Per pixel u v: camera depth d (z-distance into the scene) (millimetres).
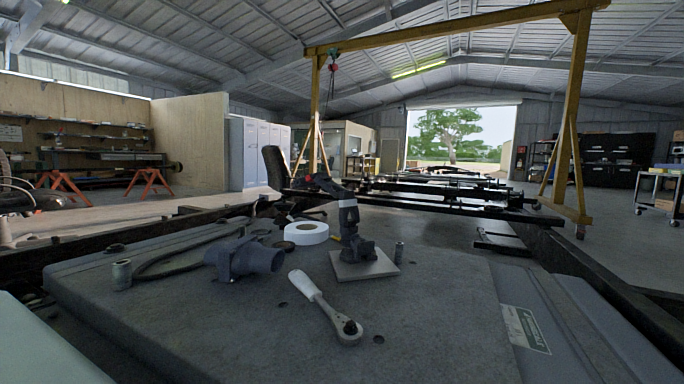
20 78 3545
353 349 358
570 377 328
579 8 2506
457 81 8464
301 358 339
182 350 346
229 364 326
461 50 6059
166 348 352
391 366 331
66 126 4000
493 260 1665
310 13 3917
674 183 6015
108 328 427
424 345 370
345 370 322
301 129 8123
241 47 4578
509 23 2827
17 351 342
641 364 353
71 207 2783
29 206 1404
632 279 1451
